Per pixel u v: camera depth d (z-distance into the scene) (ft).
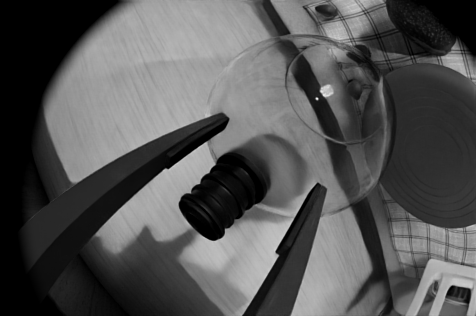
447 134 0.562
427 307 1.343
